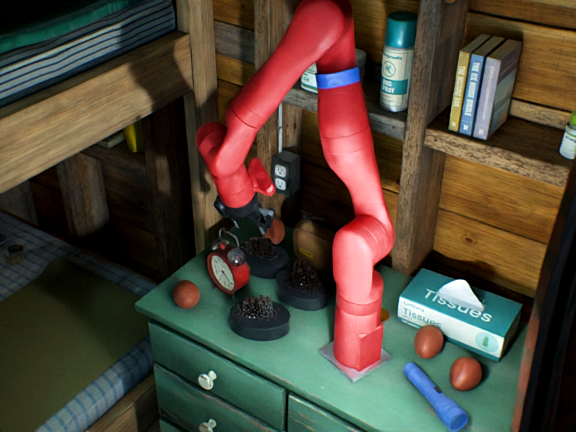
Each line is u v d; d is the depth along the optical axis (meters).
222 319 1.748
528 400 1.171
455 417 1.473
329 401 1.554
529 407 1.195
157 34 1.790
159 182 2.288
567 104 1.632
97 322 2.264
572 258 1.066
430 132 1.669
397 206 1.815
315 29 1.284
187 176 2.393
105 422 2.052
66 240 2.702
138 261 2.809
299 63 1.321
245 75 2.098
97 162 2.636
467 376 1.549
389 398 1.563
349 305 1.527
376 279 1.525
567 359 1.302
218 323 1.737
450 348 1.680
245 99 1.386
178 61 1.802
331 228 1.835
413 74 1.625
